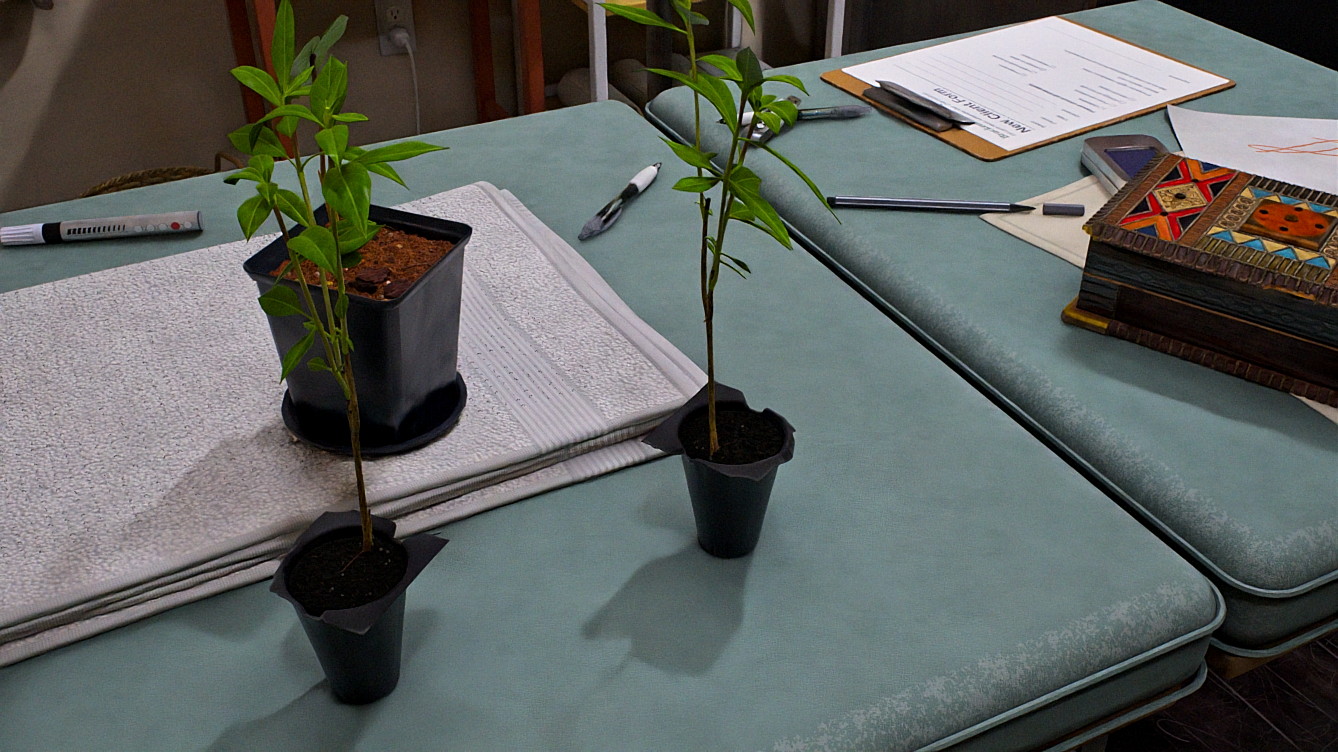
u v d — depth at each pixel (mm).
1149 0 1411
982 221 982
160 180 2363
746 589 652
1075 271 919
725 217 574
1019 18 1954
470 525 693
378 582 561
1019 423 816
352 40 2465
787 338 846
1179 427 765
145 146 2391
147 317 830
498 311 836
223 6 2330
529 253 894
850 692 596
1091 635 633
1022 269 921
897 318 913
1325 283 763
